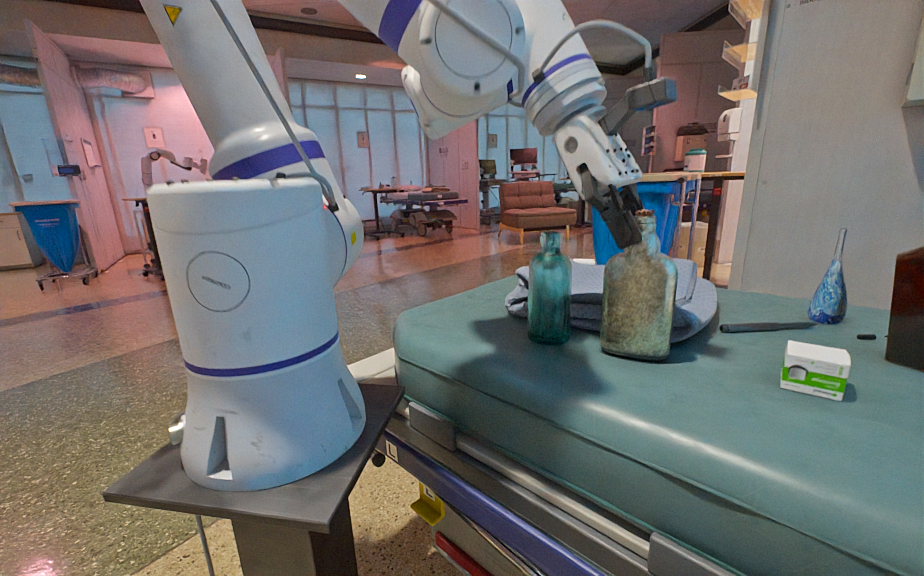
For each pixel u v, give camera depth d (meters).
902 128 1.150
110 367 2.190
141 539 1.085
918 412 0.400
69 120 4.869
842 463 0.337
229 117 0.505
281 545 0.455
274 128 0.519
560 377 0.502
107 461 1.412
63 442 1.534
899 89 1.139
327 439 0.407
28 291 4.124
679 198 1.806
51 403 1.832
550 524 0.483
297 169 0.523
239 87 0.502
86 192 5.004
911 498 0.299
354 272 4.315
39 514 1.187
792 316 0.670
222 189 0.329
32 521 1.163
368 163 8.008
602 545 0.436
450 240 6.339
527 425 0.499
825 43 1.221
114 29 4.959
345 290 3.584
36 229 4.078
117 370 2.148
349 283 3.836
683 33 5.468
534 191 6.066
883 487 0.310
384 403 0.519
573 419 0.454
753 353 0.544
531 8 0.493
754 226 1.438
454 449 0.594
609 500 0.438
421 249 5.608
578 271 0.876
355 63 6.430
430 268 4.340
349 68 6.639
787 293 1.413
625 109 0.473
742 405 0.426
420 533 1.063
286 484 0.385
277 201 0.352
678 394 0.453
